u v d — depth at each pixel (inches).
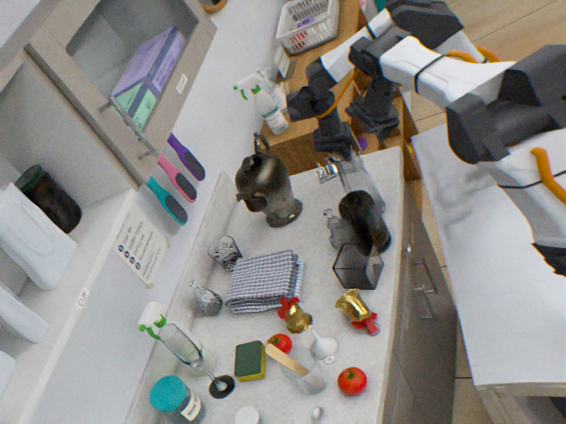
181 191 57.49
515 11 97.98
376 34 39.94
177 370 55.30
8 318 34.74
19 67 35.78
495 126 28.45
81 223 43.38
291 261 49.83
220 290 58.24
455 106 28.35
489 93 28.86
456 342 66.59
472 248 39.98
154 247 56.35
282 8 82.43
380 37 33.70
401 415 44.05
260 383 46.82
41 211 39.17
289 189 54.64
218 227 63.31
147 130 41.36
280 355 42.06
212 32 49.74
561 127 28.34
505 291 36.20
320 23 71.40
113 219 39.54
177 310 56.67
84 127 38.09
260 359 47.02
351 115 40.45
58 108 37.32
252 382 47.52
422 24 38.01
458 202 43.47
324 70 43.91
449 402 57.70
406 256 49.59
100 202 43.23
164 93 43.38
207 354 51.45
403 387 44.92
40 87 36.45
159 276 56.47
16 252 37.60
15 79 36.83
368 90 38.06
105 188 42.13
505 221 39.43
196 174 59.40
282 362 42.00
